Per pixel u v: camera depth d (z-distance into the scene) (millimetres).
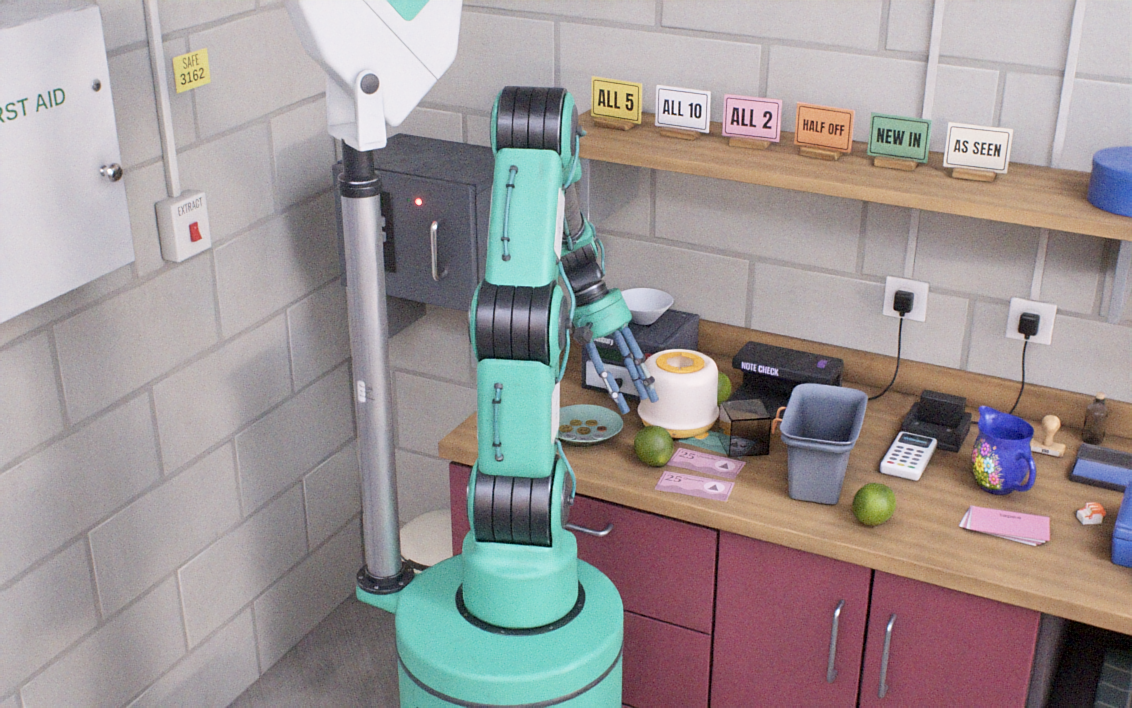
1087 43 2463
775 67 2732
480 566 2044
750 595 2499
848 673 2471
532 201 1944
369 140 1847
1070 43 2467
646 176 2950
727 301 2980
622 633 2121
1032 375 2744
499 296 1915
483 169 2941
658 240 2998
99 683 2914
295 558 3475
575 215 2334
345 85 1841
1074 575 2273
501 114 1955
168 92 2751
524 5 2919
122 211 2486
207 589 3179
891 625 2356
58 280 2382
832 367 2736
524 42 2953
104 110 2399
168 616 3074
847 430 2578
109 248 2475
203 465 3078
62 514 2719
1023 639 2290
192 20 2770
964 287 2736
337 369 3478
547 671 1984
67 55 2302
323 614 3645
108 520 2840
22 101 2237
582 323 2486
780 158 2606
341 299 3431
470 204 2852
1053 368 2720
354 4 1782
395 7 1814
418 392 3462
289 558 3451
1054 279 2652
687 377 2611
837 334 2896
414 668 2039
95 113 2382
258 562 3337
